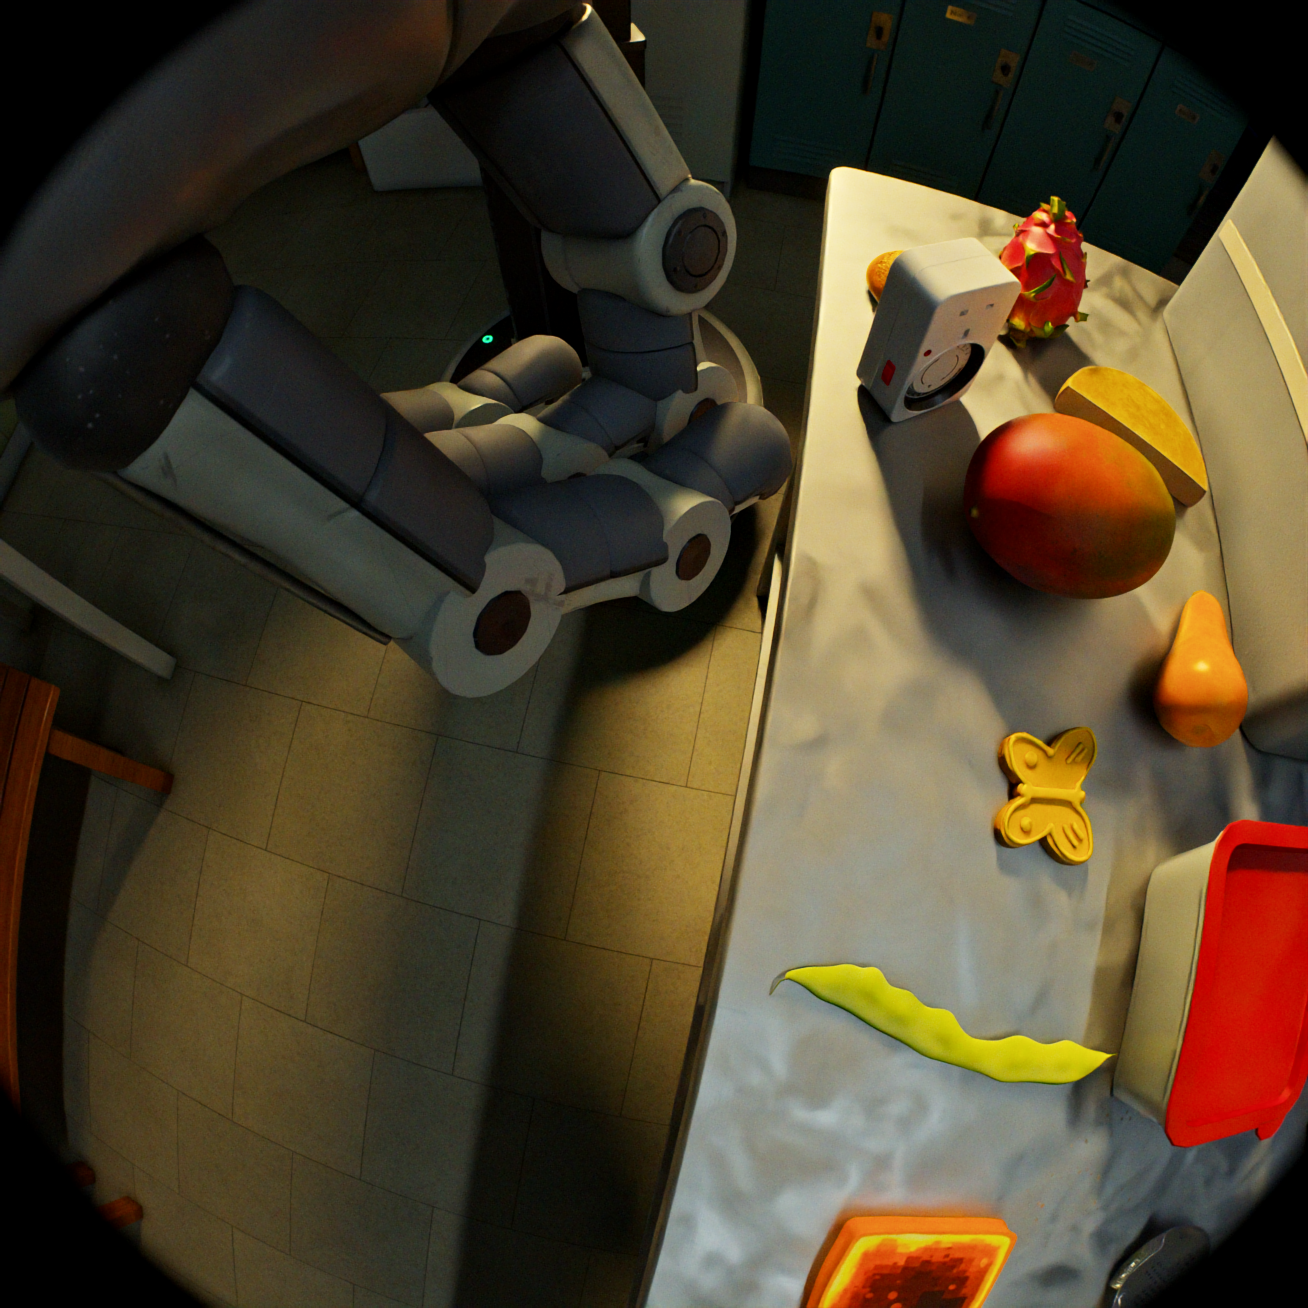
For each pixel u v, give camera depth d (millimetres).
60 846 1177
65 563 1401
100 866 1173
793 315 1623
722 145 1568
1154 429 429
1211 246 405
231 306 51
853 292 491
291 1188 988
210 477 56
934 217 532
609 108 88
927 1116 321
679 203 112
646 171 102
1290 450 337
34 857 1161
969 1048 325
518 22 60
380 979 1150
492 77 76
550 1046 1127
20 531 1436
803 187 1751
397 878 1210
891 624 407
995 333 391
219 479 57
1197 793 377
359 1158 1030
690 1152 316
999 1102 321
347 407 64
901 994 336
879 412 454
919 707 392
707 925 1201
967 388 448
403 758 1279
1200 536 436
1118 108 1089
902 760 383
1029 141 1318
